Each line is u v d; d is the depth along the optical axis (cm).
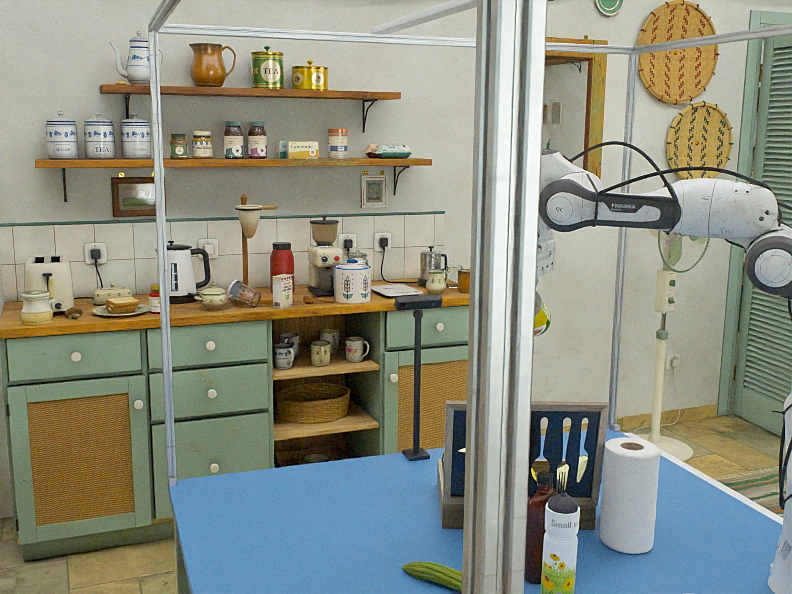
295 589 166.0
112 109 343.3
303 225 380.2
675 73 439.0
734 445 446.5
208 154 349.4
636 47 234.3
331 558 178.1
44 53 330.6
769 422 464.1
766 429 466.7
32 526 312.8
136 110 346.7
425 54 388.1
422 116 392.9
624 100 431.6
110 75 340.8
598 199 160.7
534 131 32.0
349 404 384.8
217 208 365.8
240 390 333.1
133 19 340.2
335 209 385.4
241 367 331.5
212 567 174.0
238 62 358.2
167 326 207.2
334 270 346.7
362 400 379.3
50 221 342.2
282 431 349.7
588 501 188.8
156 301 320.4
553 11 408.0
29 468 308.7
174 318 317.4
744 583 170.0
